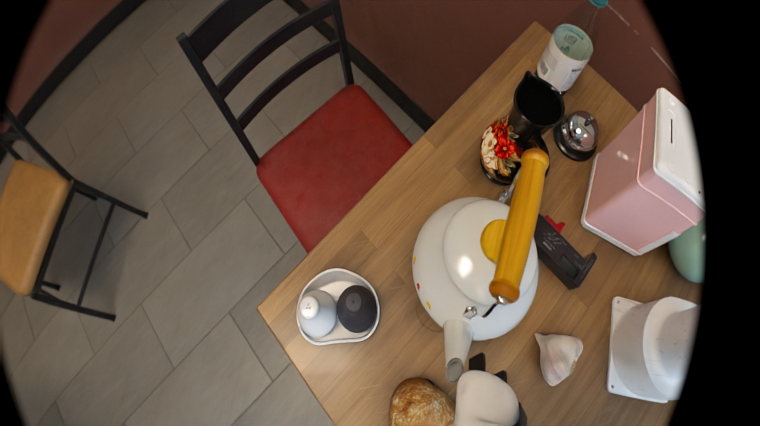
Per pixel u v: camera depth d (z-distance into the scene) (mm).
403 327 486
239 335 1255
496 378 300
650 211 381
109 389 1244
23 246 935
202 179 1463
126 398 1228
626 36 537
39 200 975
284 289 520
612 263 476
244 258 1339
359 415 459
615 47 573
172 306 1315
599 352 444
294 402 1169
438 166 550
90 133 1629
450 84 1091
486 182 534
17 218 967
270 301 517
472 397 287
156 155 1530
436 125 572
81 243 1447
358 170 872
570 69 461
